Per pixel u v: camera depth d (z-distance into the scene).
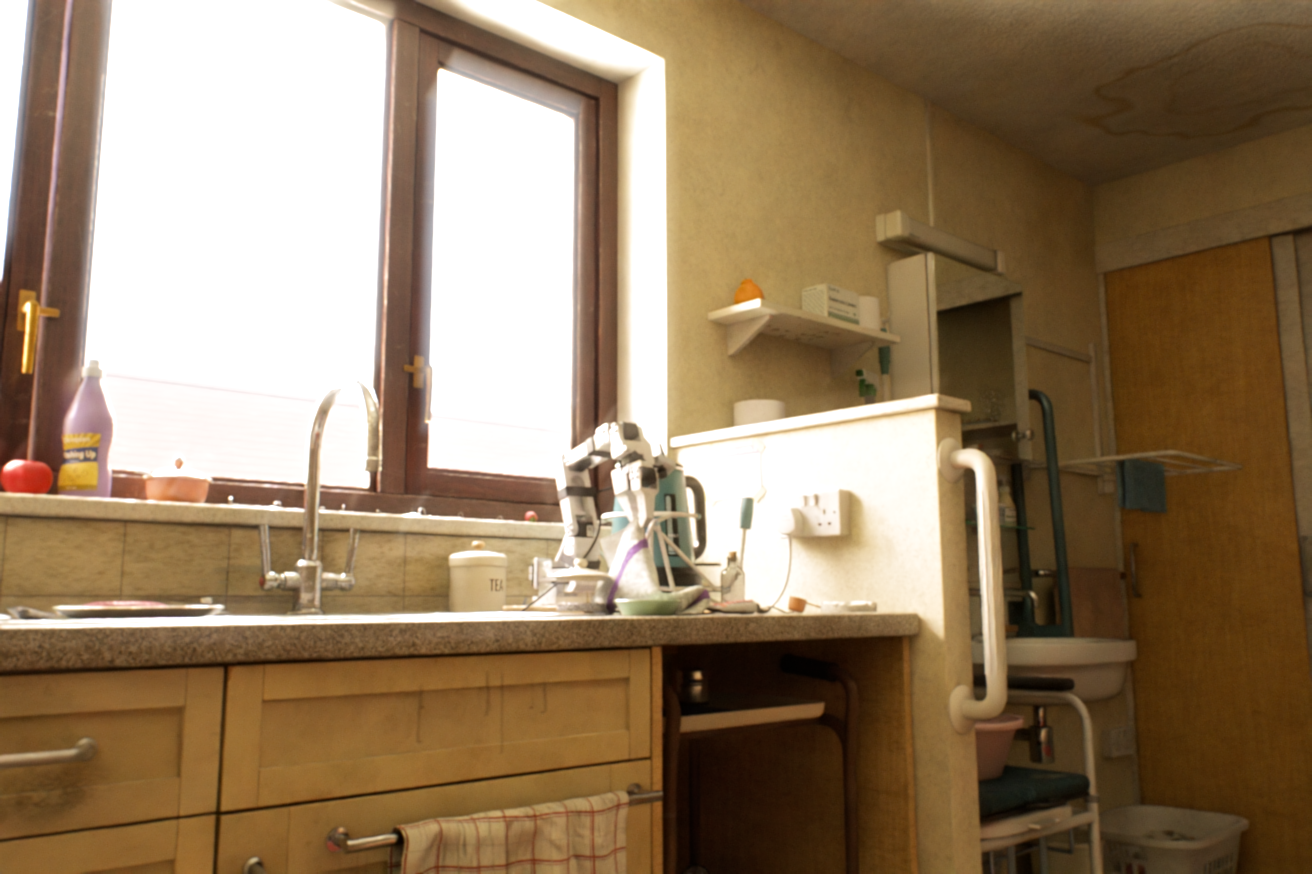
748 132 2.665
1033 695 2.384
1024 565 3.203
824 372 2.756
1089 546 3.595
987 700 1.788
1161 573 3.610
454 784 1.255
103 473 1.650
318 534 1.793
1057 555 3.130
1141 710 3.613
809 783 1.971
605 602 1.687
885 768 1.856
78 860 0.985
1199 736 3.472
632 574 1.639
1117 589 3.481
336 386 1.660
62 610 1.187
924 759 1.834
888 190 3.045
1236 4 2.723
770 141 2.718
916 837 1.831
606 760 1.401
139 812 1.024
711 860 2.127
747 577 2.171
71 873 0.980
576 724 1.386
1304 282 3.436
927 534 1.875
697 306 2.472
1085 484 3.627
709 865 2.130
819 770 1.958
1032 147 3.575
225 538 1.690
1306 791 3.236
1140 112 3.322
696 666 2.002
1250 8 2.741
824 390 2.748
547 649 1.343
